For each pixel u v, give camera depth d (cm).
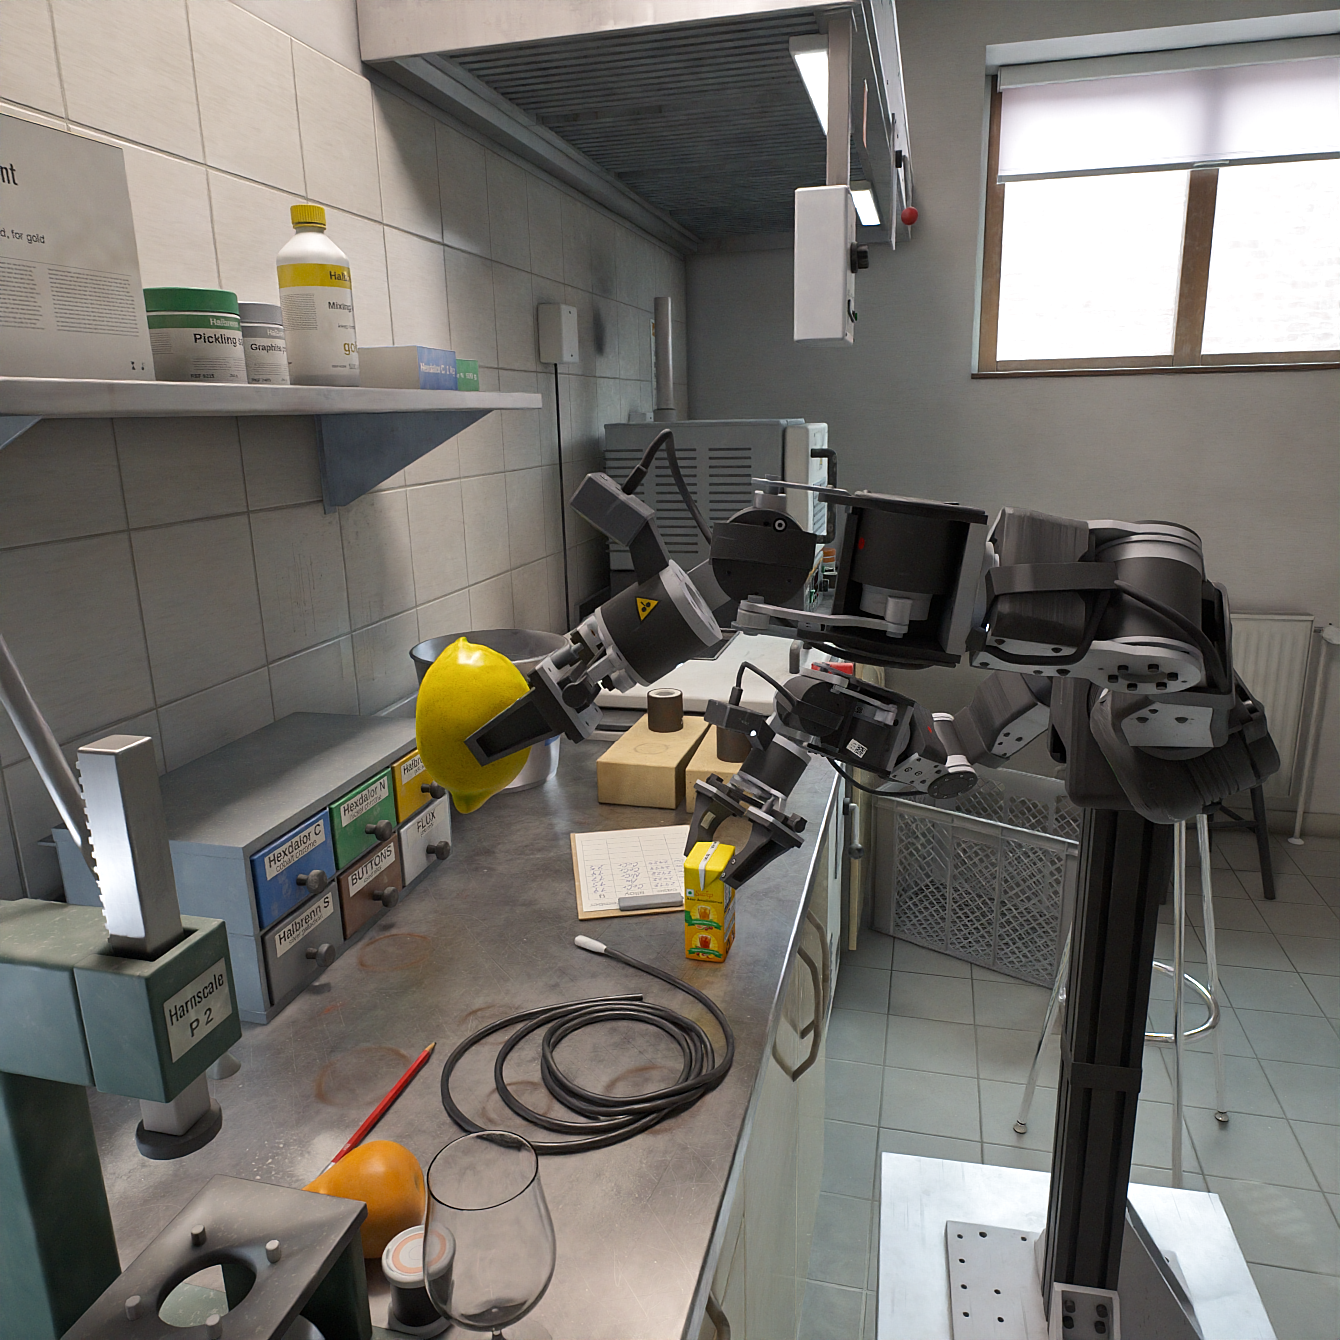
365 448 139.4
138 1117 78.8
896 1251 114.5
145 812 44.0
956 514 54.1
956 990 248.8
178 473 114.4
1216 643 56.4
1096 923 90.6
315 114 136.4
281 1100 80.5
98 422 103.1
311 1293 51.0
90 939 46.1
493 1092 80.7
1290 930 273.0
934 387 327.4
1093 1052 94.6
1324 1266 166.9
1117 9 290.1
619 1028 89.0
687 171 235.7
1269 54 300.5
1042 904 286.1
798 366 336.3
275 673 132.9
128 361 75.4
